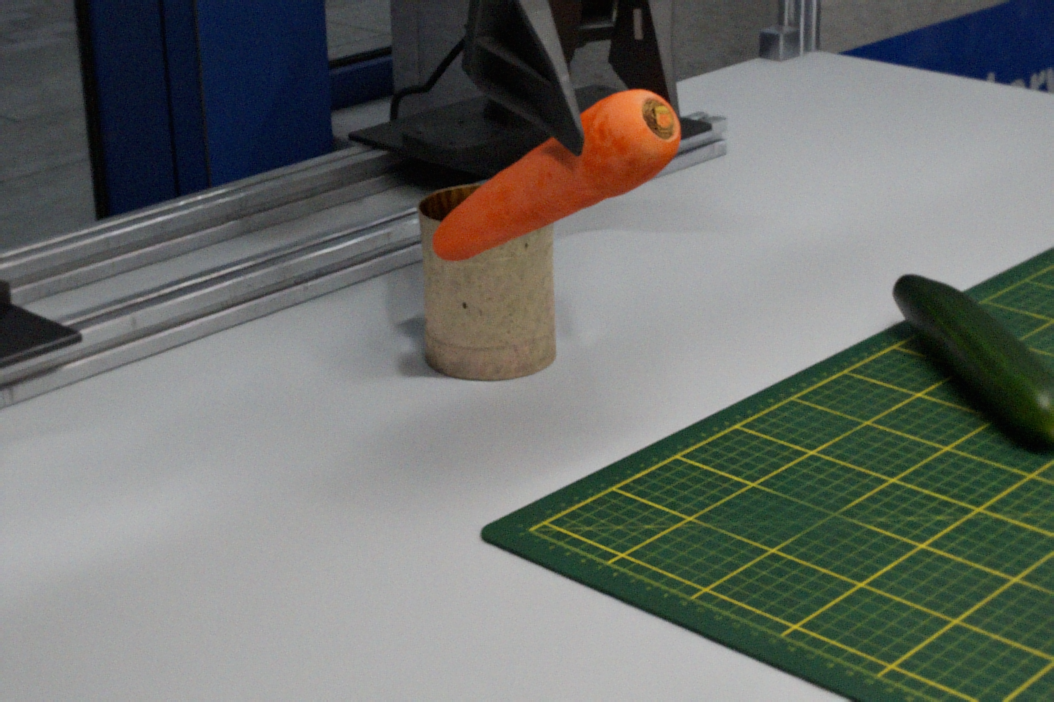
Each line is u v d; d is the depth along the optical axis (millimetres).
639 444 1034
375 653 841
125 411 1088
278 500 981
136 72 2311
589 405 1083
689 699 802
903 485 975
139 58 2309
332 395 1103
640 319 1203
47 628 866
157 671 830
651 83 955
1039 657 820
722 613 861
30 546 939
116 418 1080
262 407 1090
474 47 952
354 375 1130
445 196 1147
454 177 1488
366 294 1254
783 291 1244
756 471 994
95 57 2272
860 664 819
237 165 2448
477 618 867
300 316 1220
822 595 874
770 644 836
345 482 998
